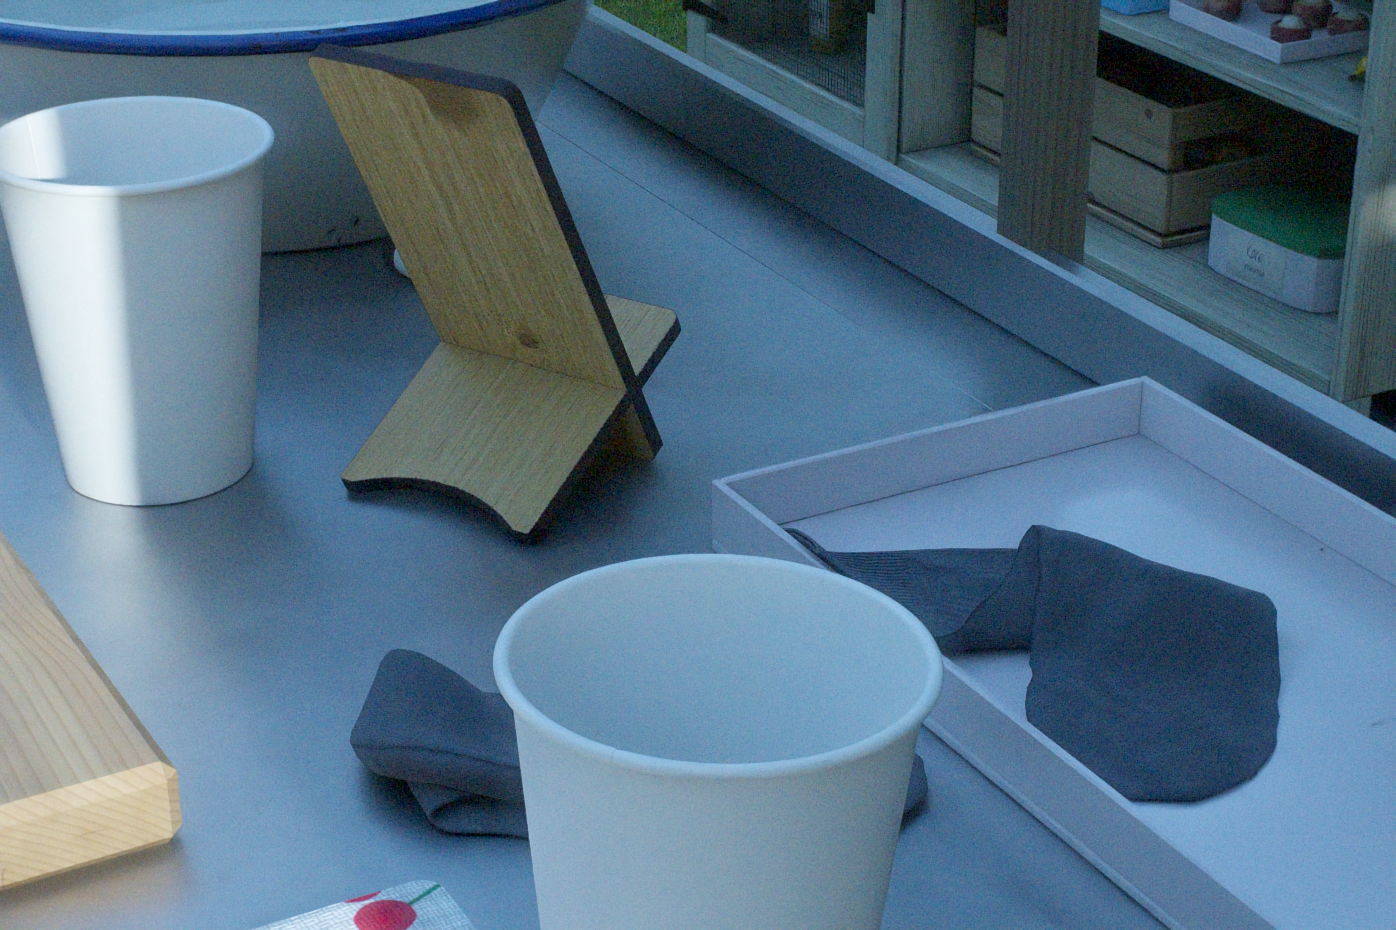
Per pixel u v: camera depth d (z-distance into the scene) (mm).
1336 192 3212
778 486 810
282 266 1027
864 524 817
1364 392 2769
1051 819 669
